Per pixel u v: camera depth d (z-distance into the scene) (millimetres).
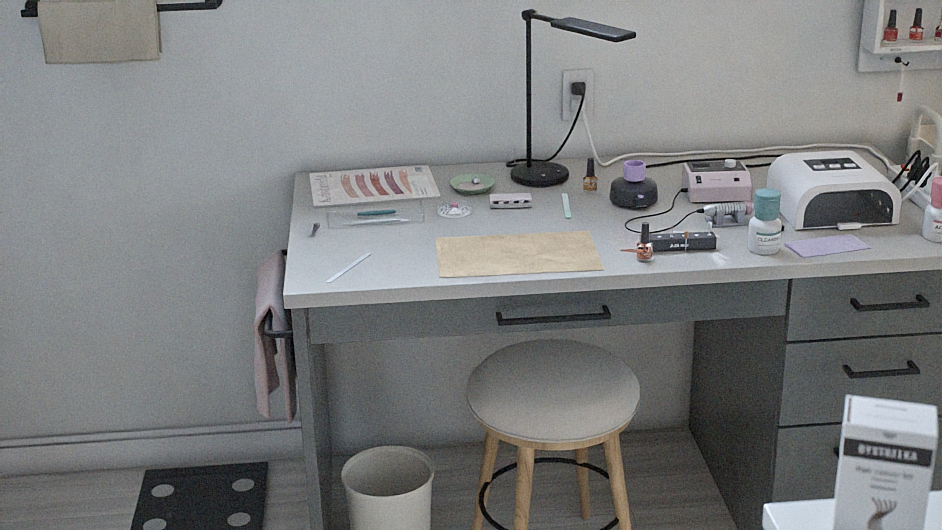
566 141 2831
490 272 2324
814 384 2468
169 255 2914
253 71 2758
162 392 3056
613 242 2446
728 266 2331
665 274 2317
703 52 2838
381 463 2726
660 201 2642
